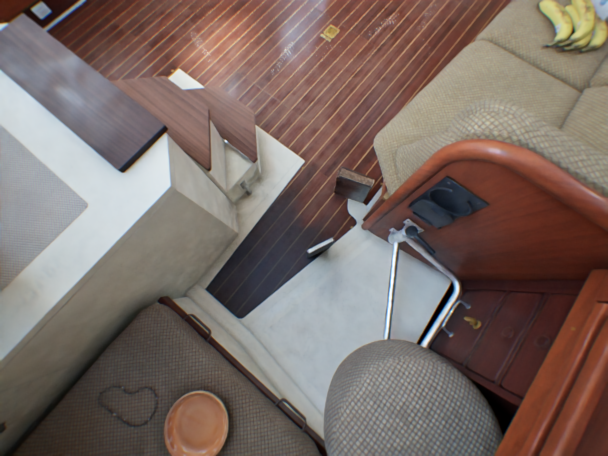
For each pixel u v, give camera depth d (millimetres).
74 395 682
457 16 1436
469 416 513
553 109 820
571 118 788
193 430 649
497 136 433
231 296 1089
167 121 860
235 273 1111
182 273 912
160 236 654
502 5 1454
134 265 641
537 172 381
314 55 1376
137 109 587
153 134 572
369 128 1274
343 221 1164
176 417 657
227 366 737
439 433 501
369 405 521
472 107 493
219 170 967
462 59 885
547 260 533
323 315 1011
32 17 1360
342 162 1232
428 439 498
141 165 574
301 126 1277
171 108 872
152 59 1372
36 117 603
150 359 698
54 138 590
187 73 1351
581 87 860
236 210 1177
